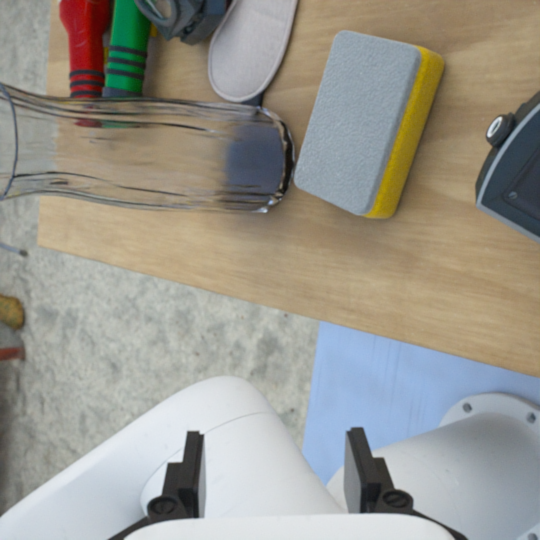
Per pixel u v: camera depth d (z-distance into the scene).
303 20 0.475
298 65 0.479
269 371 1.554
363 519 0.194
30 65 2.427
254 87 0.504
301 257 0.477
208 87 0.550
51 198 0.746
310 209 0.471
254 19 0.494
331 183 0.415
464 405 0.564
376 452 0.433
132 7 0.570
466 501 0.415
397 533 0.188
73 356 2.210
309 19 0.471
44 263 2.355
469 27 0.383
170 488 0.240
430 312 0.402
